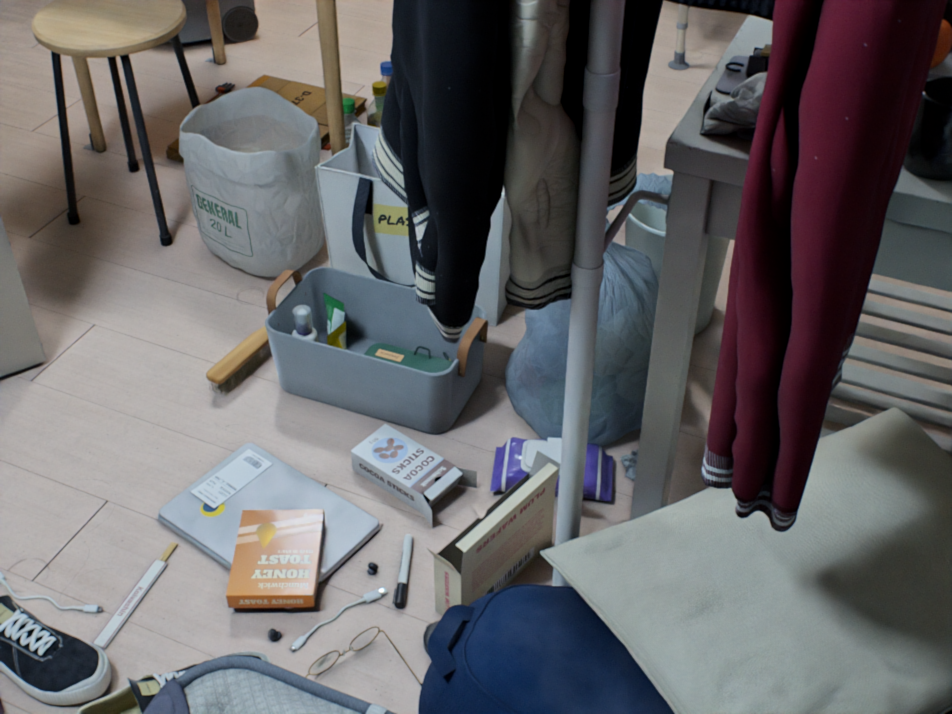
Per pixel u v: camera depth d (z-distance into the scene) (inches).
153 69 122.94
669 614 52.47
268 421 81.45
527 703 53.50
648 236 82.55
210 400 83.13
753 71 56.15
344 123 96.10
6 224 100.49
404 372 77.02
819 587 52.22
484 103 42.96
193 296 92.55
